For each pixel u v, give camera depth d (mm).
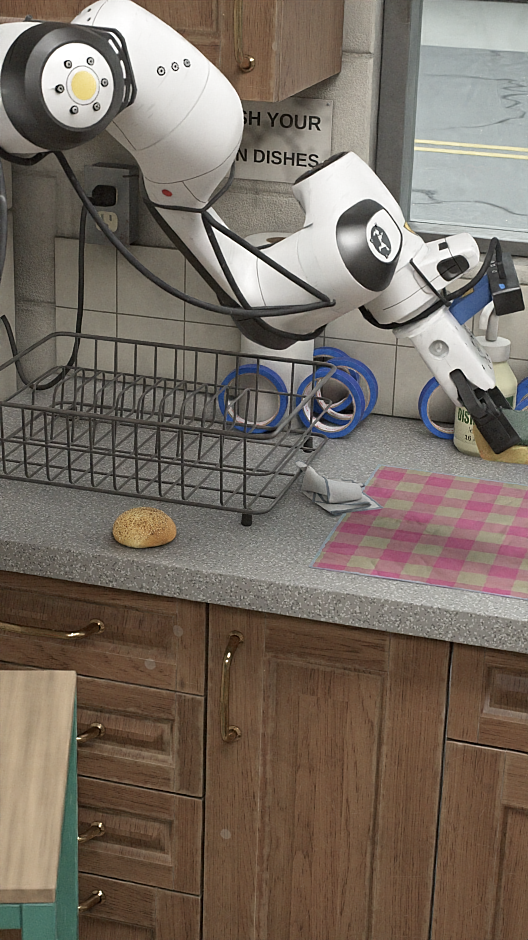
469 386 1797
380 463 2325
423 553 2039
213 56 2079
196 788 2129
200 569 1980
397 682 1996
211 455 2334
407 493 2220
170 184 1589
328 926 2141
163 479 2244
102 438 2319
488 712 1977
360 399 2377
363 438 2417
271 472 2072
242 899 2165
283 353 2394
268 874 2150
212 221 1606
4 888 1383
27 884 1387
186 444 2372
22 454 2316
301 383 2402
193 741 2107
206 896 2180
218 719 2086
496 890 2053
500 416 1829
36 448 2339
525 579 1979
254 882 2150
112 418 2092
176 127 1530
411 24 2382
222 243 1696
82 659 2115
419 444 2400
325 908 2133
